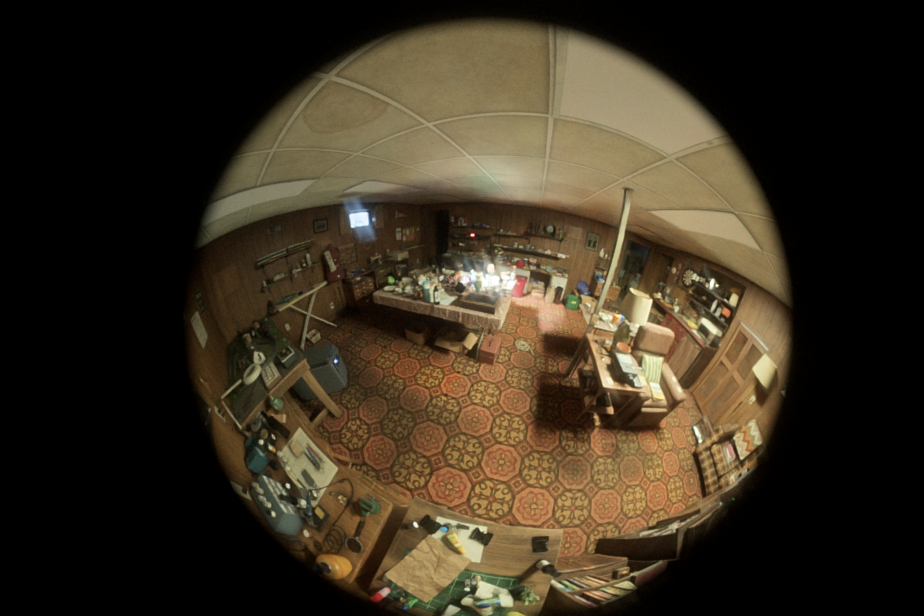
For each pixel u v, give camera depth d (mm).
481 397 1747
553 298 3876
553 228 3678
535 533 332
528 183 1648
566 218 3597
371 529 247
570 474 1033
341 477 393
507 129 552
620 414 1269
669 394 1111
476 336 2659
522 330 2899
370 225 3069
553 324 3152
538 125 470
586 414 1568
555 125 437
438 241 5604
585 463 1101
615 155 511
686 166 226
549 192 1898
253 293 921
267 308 1207
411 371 1940
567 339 2769
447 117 438
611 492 797
